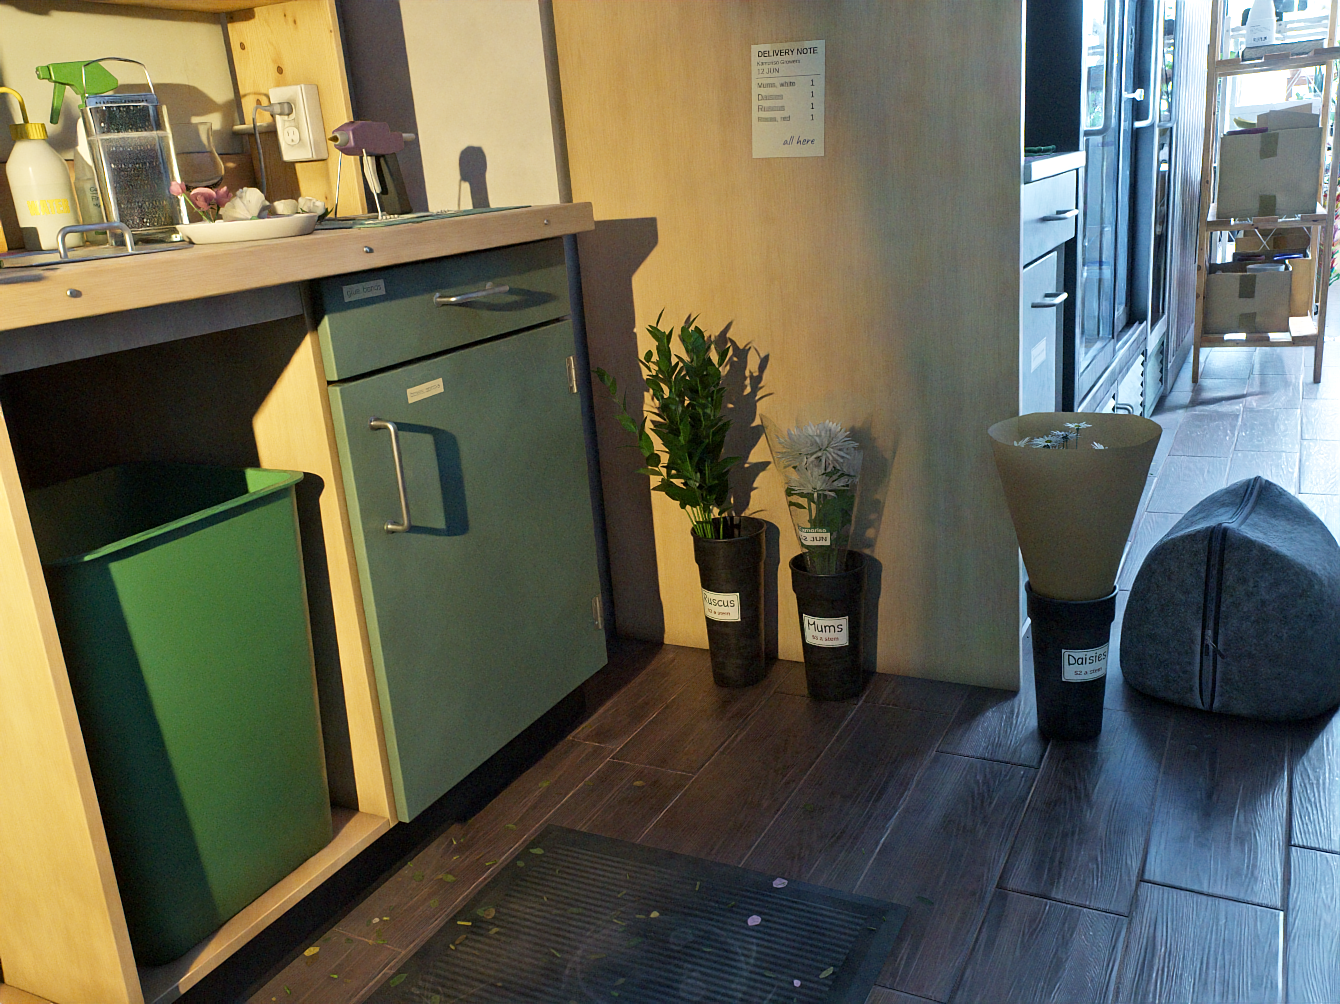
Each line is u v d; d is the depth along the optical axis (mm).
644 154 2104
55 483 1502
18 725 1182
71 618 1197
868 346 2011
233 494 1507
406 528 1519
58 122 1779
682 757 1935
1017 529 1824
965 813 1710
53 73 1630
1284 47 4138
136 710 1262
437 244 1509
